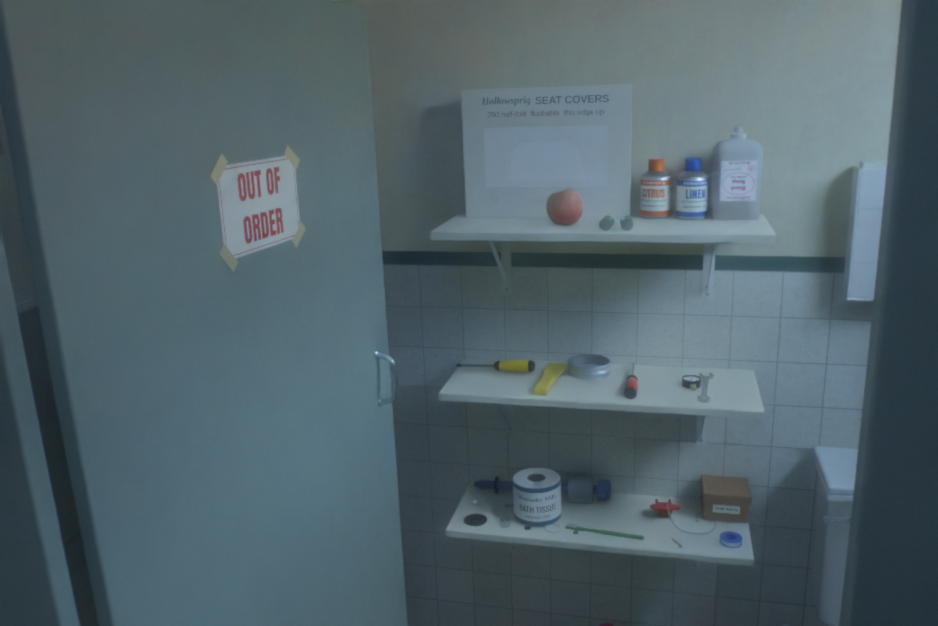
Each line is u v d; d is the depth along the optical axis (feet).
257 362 4.263
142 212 3.388
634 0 5.730
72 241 3.039
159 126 3.456
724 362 6.280
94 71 3.093
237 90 3.968
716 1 5.606
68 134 2.992
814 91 5.613
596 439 6.707
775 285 6.032
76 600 5.211
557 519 6.361
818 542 6.134
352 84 5.104
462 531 6.300
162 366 3.558
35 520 3.090
